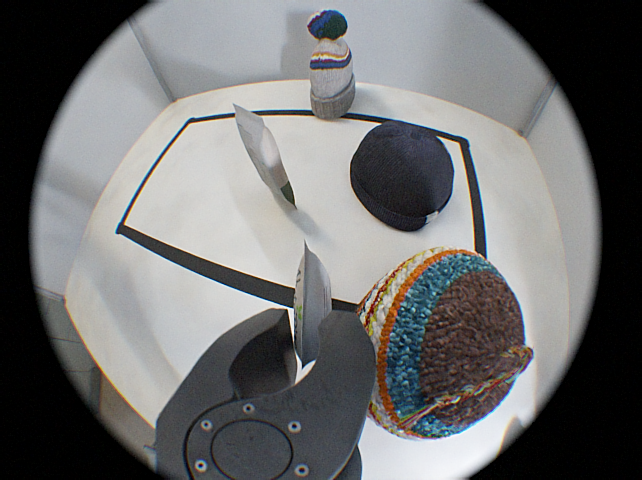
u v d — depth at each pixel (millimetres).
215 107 588
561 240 261
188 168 457
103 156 476
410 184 265
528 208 312
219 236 360
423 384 112
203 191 413
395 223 319
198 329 291
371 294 211
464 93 435
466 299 124
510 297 117
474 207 331
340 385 61
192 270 337
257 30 420
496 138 414
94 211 485
